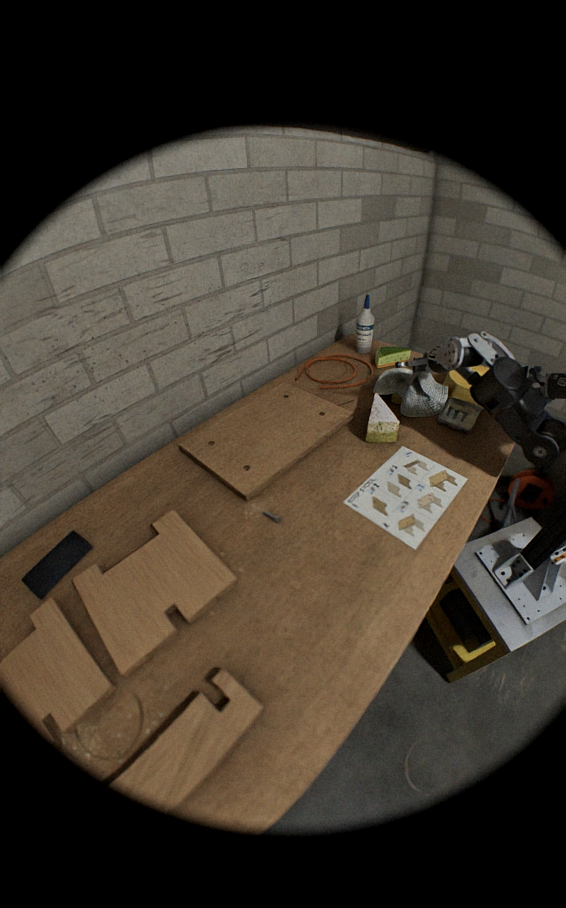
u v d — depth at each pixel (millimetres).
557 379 600
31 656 386
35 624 420
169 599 446
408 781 851
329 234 807
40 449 523
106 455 633
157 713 358
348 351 994
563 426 491
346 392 827
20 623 437
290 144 574
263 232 656
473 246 1134
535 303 1104
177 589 456
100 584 465
